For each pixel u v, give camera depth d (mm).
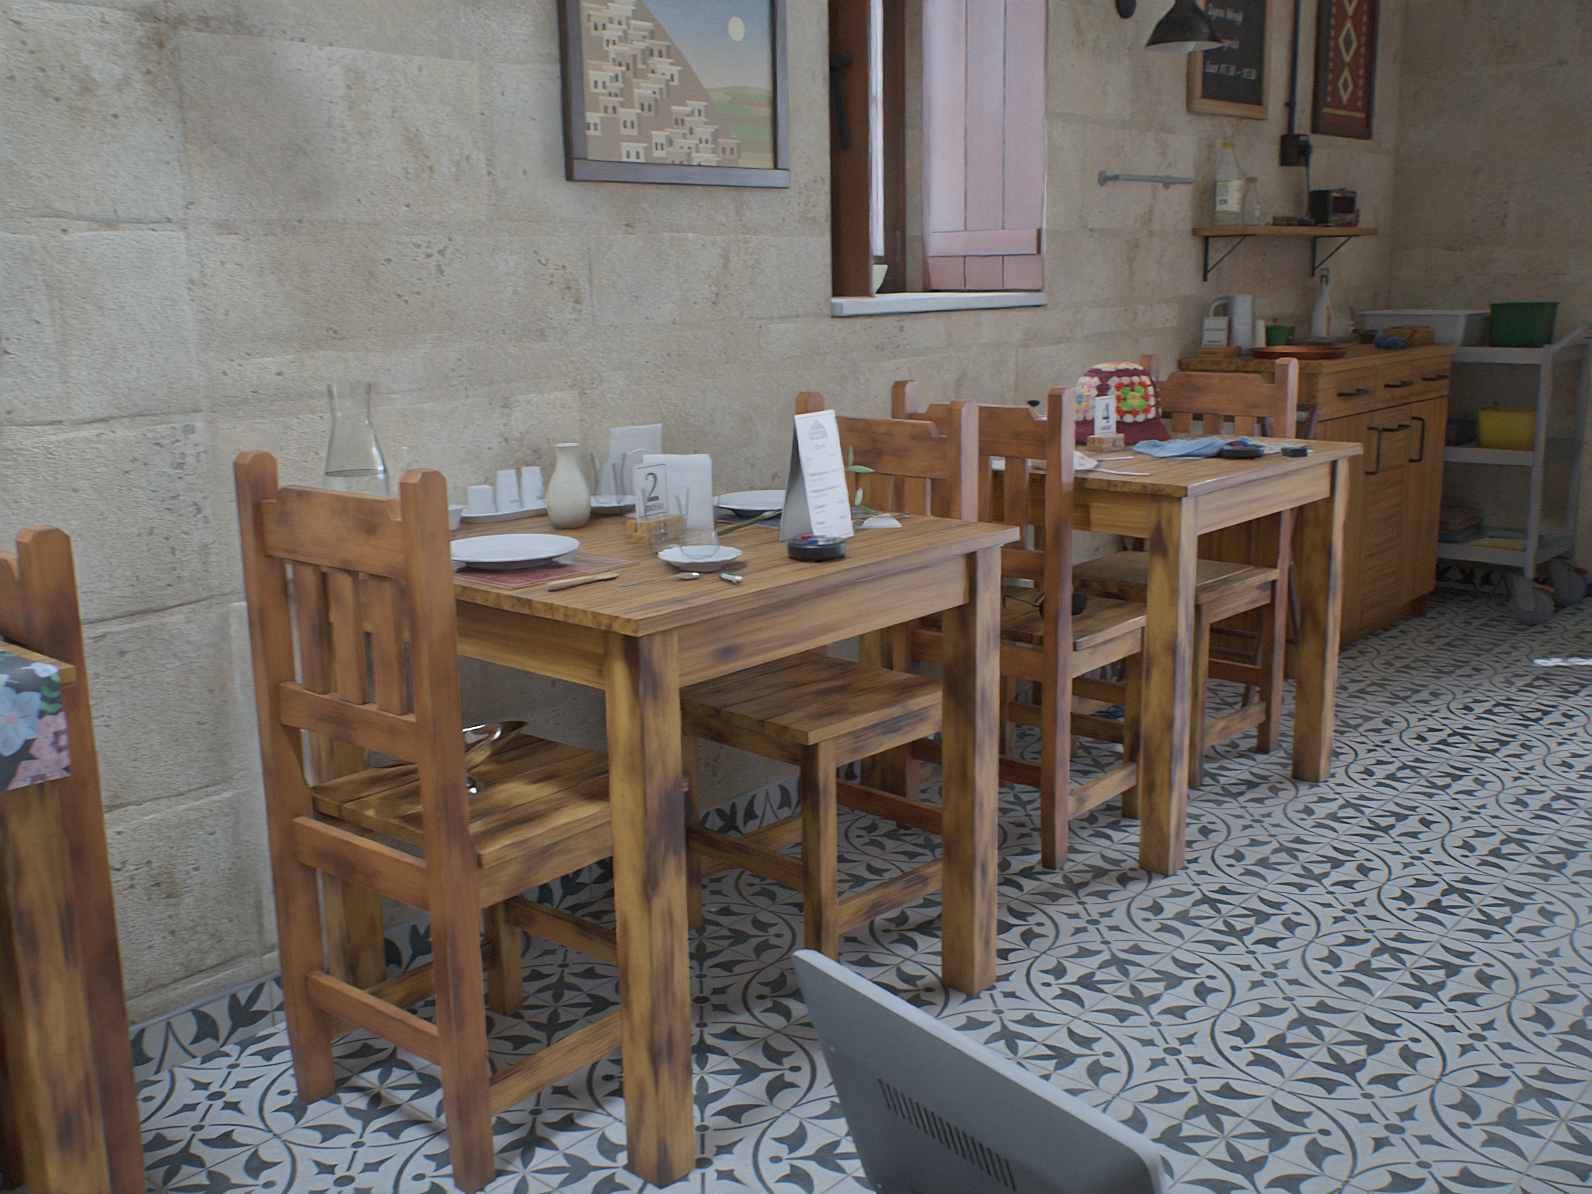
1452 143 5226
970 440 2583
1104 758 3662
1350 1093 2175
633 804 1881
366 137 2367
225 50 2183
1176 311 4336
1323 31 4748
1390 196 5368
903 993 2500
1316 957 2600
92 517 2125
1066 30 3749
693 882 2737
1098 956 2619
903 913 2808
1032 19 3612
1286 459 3098
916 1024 1459
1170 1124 2106
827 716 2467
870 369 3350
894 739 2567
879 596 2180
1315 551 3368
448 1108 1954
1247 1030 2358
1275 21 4561
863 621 2160
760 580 1998
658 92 2774
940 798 3410
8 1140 1992
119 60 2075
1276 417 3525
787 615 2036
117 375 2126
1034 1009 2437
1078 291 3939
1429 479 4841
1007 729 3439
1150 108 4090
